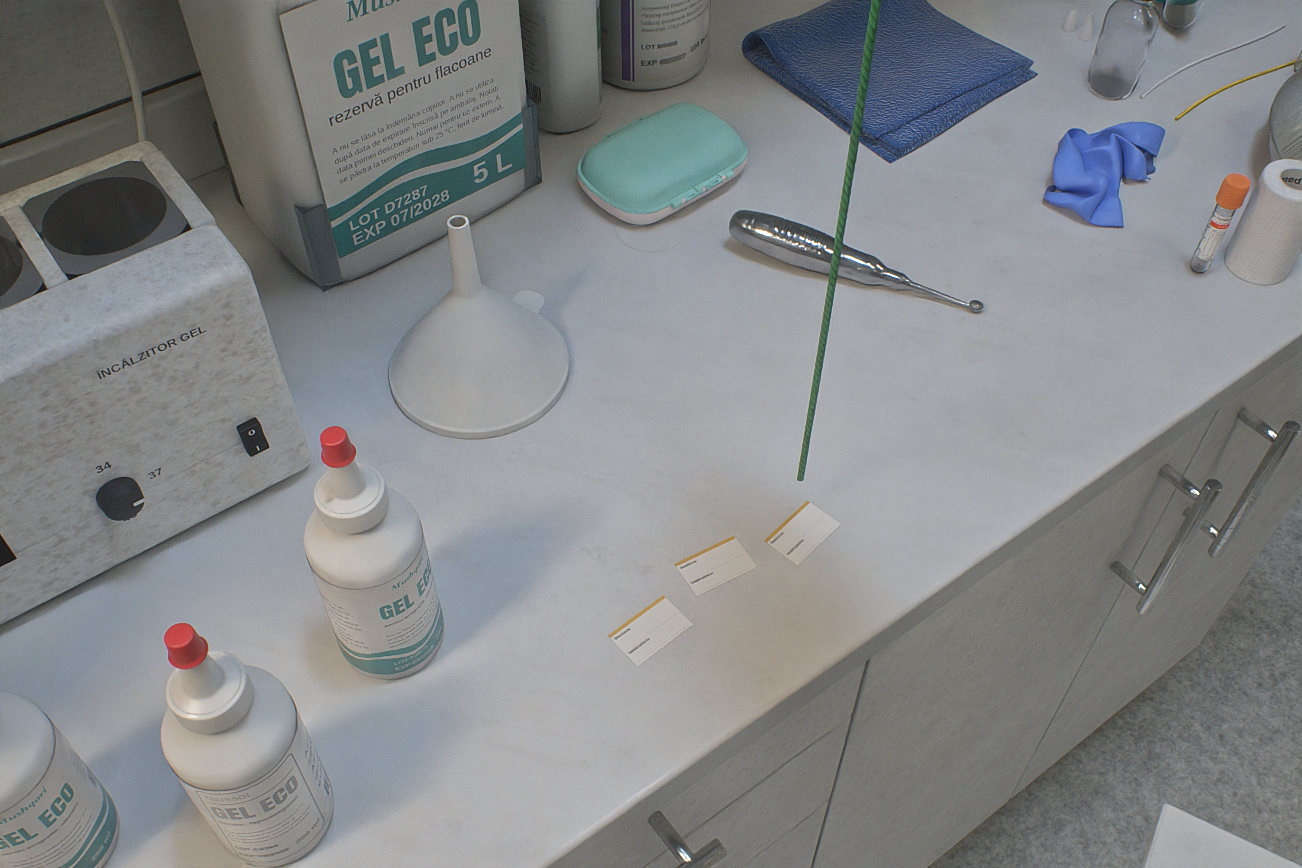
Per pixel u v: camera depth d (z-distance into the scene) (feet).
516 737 2.130
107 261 2.060
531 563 2.355
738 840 2.870
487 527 2.406
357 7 2.379
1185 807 5.156
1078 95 3.306
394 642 2.097
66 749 1.835
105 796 1.972
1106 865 4.999
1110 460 2.524
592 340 2.723
